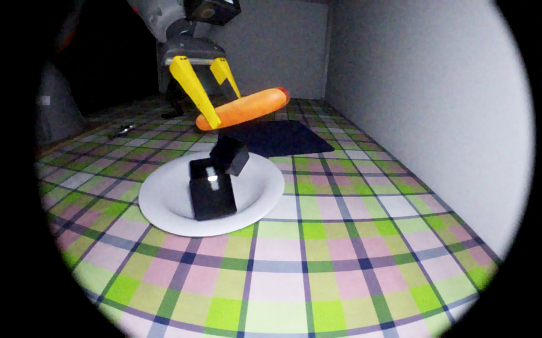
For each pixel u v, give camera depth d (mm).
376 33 588
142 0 229
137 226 212
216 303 142
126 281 140
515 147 167
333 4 1129
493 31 187
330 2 1107
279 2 1149
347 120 840
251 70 1314
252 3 1148
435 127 338
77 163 324
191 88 236
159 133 542
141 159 381
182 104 975
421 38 367
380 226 248
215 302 143
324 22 1200
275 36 1233
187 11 213
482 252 178
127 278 143
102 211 220
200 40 270
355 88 790
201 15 218
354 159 458
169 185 282
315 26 1210
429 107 356
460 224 237
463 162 262
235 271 178
